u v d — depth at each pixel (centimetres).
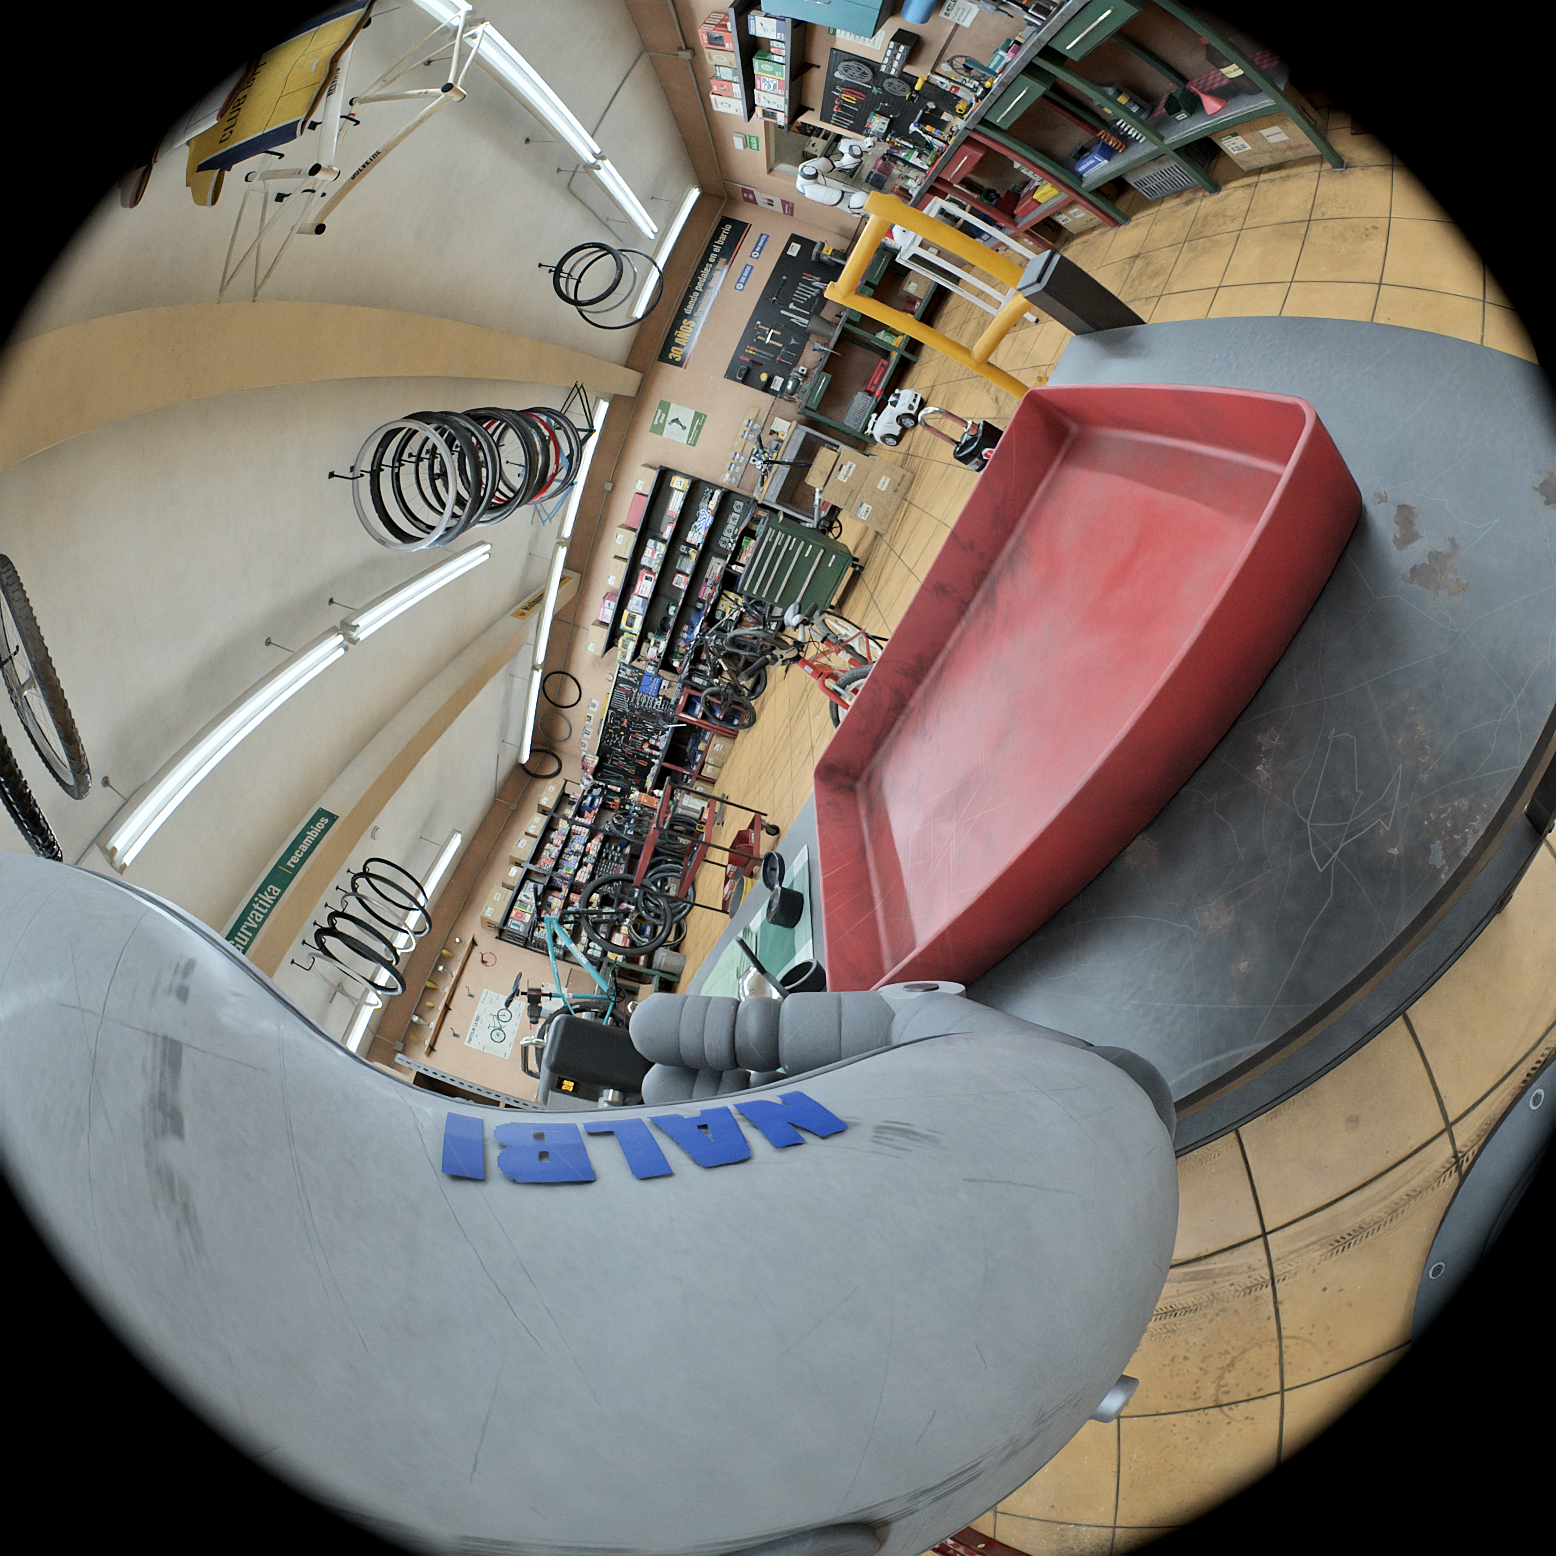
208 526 98.6
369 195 69.0
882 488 325.7
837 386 480.1
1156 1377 22.5
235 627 133.9
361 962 330.5
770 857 37.3
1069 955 12.6
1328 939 5.6
